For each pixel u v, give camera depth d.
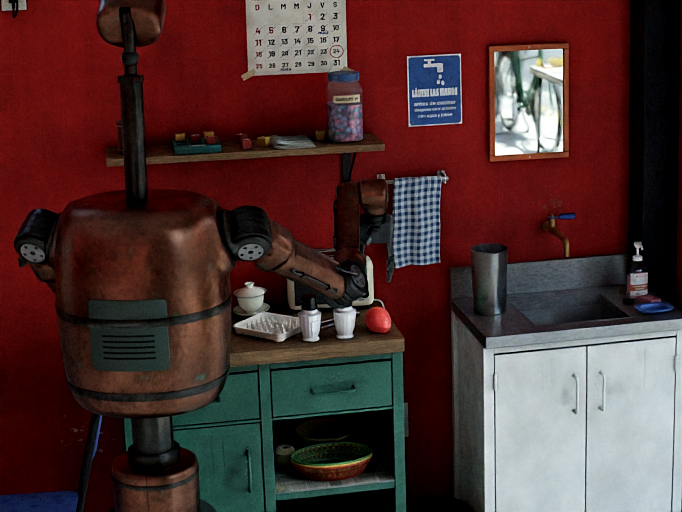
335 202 3.856
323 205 4.371
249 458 3.998
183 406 3.230
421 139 4.413
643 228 4.522
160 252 3.142
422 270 4.488
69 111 4.131
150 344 3.156
